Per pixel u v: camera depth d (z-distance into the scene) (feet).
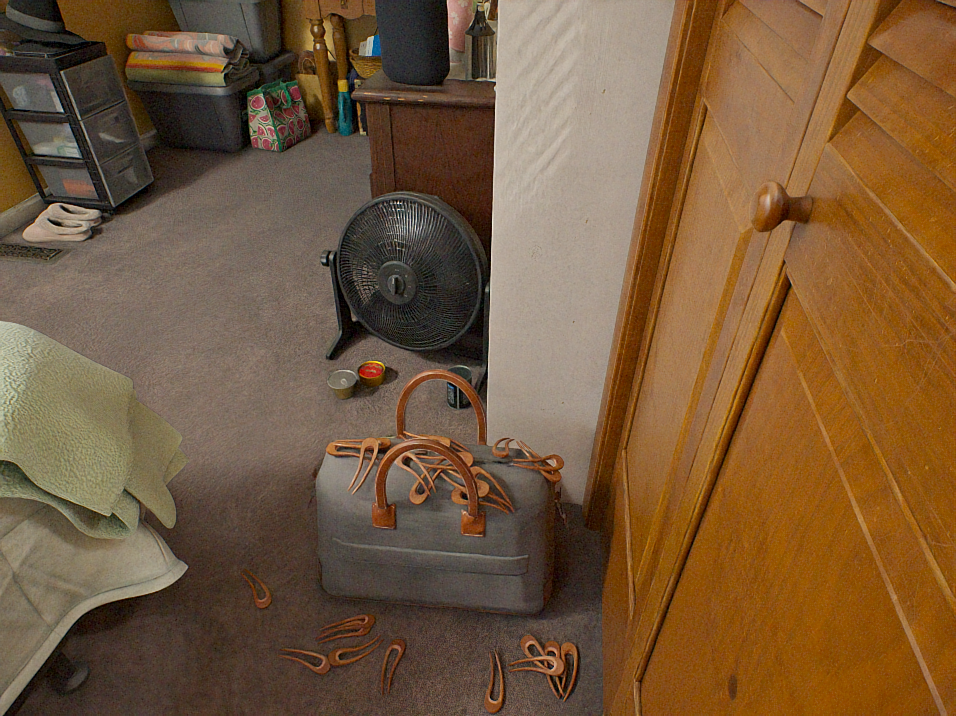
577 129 3.248
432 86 5.649
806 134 1.465
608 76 3.071
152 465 3.658
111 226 8.980
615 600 3.700
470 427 5.786
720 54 2.446
